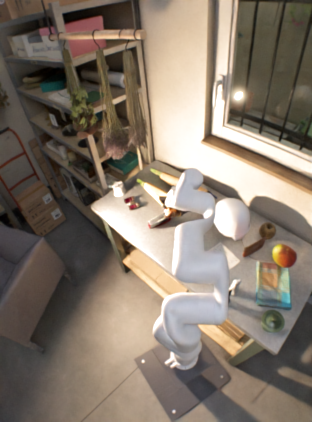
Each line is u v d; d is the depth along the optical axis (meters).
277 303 0.964
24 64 1.940
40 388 1.468
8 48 1.763
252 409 1.286
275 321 0.857
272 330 0.848
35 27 1.825
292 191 1.100
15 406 1.381
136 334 1.729
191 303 0.576
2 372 1.543
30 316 1.453
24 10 1.042
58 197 2.855
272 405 1.284
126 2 1.094
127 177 1.811
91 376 1.527
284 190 1.134
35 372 1.548
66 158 2.068
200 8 0.867
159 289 1.745
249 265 1.127
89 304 1.926
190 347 0.607
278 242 1.194
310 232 1.144
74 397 1.426
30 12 1.018
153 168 1.662
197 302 0.576
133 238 1.310
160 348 1.027
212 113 1.259
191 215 1.382
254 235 1.243
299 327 1.603
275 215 1.271
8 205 2.555
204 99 1.170
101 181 1.524
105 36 0.619
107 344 1.689
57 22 0.841
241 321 0.949
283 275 1.055
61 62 1.007
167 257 1.209
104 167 1.916
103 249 2.301
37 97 1.516
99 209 1.484
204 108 1.207
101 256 2.248
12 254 1.582
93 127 1.073
